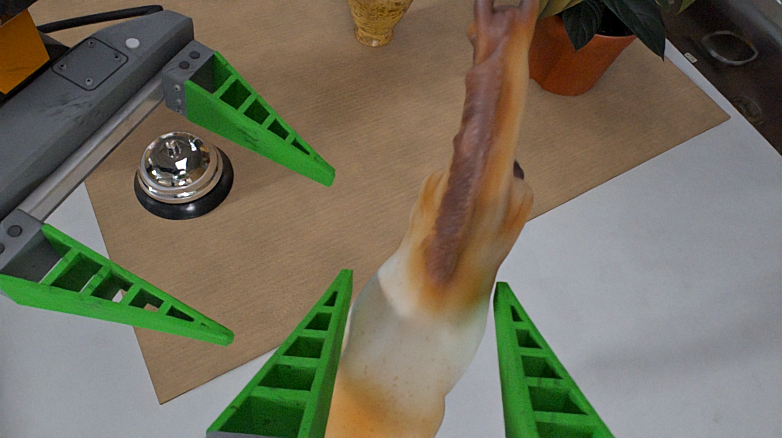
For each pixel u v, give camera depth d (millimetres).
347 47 567
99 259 183
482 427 380
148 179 414
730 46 1079
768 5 587
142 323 189
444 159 501
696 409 405
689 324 444
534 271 453
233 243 429
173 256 416
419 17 608
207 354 380
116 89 213
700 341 437
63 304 182
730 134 574
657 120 566
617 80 592
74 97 201
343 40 572
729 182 536
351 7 522
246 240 432
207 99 229
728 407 409
